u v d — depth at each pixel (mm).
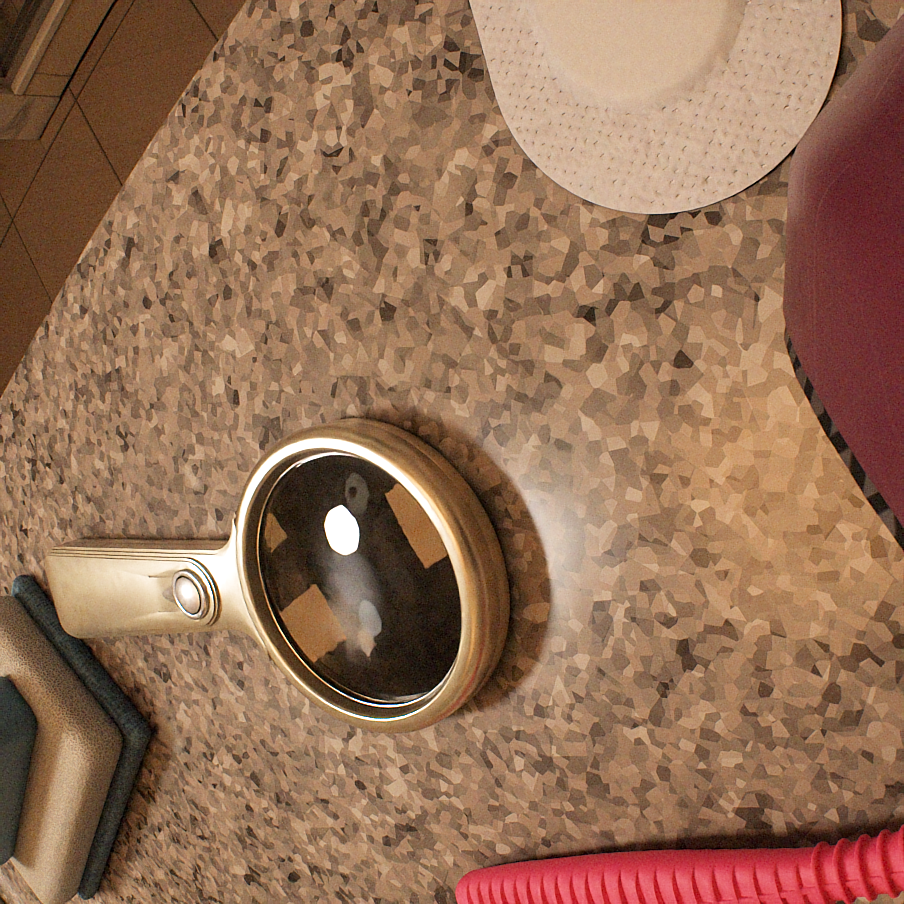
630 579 146
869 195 55
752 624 135
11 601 251
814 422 123
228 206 180
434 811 183
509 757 168
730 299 127
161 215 193
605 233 136
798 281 68
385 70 152
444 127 148
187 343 196
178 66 1351
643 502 142
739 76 117
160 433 208
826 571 126
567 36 129
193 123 182
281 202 172
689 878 134
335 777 199
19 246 1720
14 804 251
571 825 163
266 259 177
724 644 138
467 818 178
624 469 142
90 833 255
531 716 163
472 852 179
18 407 246
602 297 138
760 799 139
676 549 140
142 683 237
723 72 119
